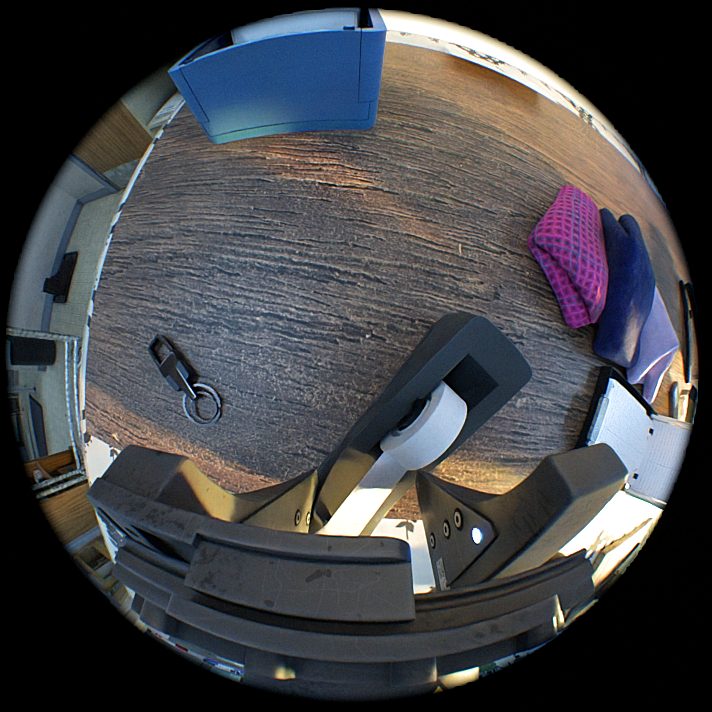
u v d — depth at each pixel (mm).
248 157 190
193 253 187
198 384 179
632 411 177
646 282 123
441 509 91
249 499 64
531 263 191
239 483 183
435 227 190
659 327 143
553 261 173
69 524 576
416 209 190
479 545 56
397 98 194
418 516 184
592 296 151
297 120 175
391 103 194
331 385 186
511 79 201
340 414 186
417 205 190
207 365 185
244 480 183
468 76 198
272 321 187
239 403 185
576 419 188
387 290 188
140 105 347
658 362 155
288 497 91
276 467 184
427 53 199
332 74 124
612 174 199
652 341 148
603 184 197
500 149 194
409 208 190
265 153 190
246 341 186
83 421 182
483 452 186
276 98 145
